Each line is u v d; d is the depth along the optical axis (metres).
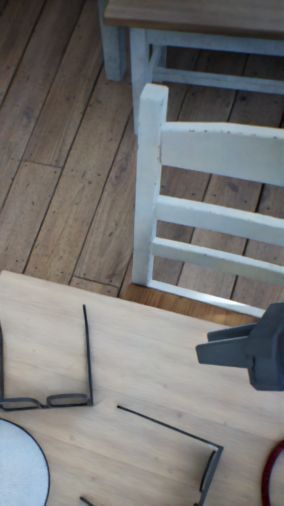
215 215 0.649
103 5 1.323
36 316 0.620
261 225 0.632
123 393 0.569
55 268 1.459
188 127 0.525
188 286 1.355
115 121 1.557
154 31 1.136
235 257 0.740
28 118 1.635
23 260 1.490
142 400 0.562
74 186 1.523
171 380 0.561
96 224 1.469
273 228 0.628
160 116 0.514
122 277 1.405
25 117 1.638
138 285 0.913
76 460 0.559
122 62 1.528
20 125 1.634
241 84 1.331
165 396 0.557
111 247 1.437
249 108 1.465
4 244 1.520
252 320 0.847
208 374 0.554
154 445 0.545
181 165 0.579
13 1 1.798
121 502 0.536
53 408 0.582
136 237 0.762
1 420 0.588
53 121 1.609
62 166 1.553
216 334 0.448
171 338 0.574
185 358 0.564
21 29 1.751
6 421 0.588
